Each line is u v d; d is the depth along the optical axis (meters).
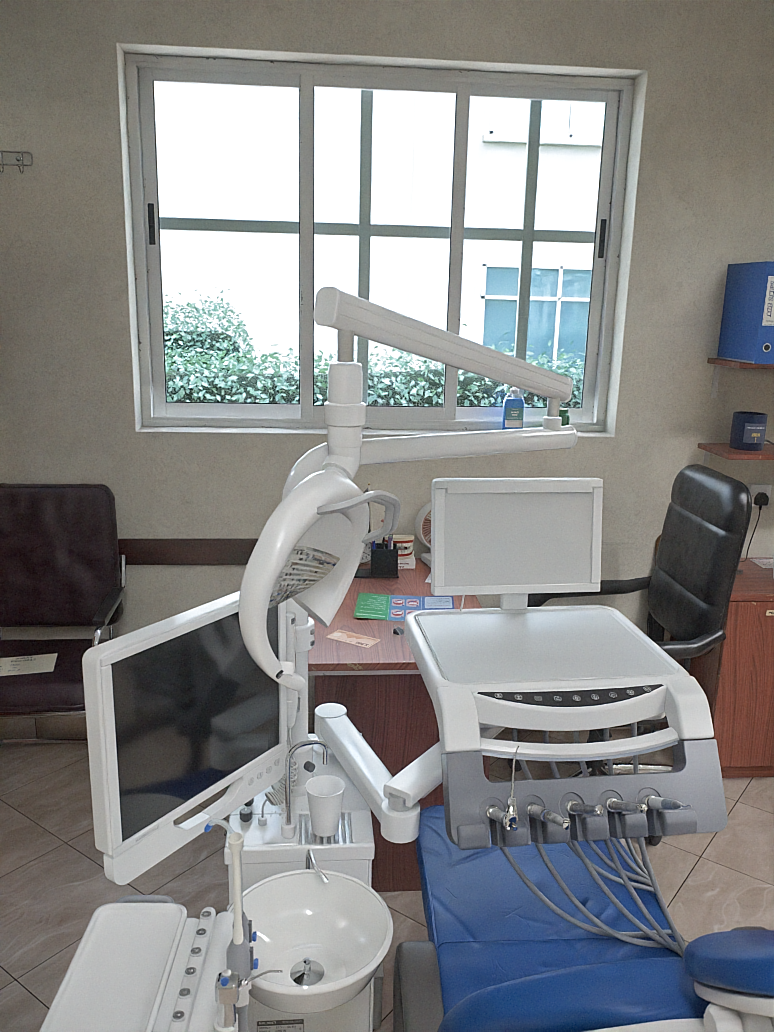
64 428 3.075
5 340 2.982
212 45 2.808
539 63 2.909
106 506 3.077
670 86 2.964
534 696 1.495
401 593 2.898
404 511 3.264
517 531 1.834
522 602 1.872
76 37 2.768
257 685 1.387
